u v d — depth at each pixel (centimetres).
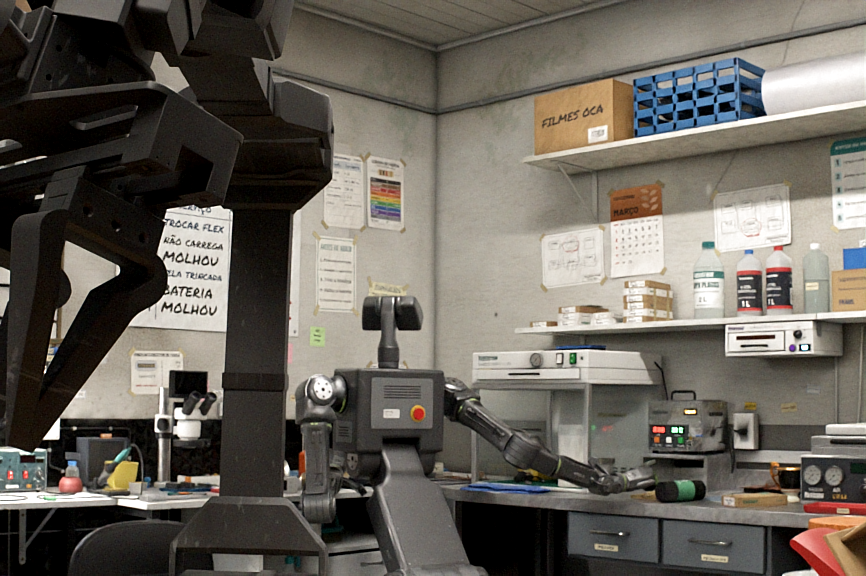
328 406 313.4
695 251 397.7
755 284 364.1
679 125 374.2
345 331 447.8
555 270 441.1
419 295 479.2
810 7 372.6
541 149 418.3
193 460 391.2
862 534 56.8
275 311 75.6
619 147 390.2
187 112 35.3
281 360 74.8
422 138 486.9
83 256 366.2
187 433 337.0
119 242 37.1
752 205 382.9
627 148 391.5
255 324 75.4
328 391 313.6
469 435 465.1
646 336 409.2
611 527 336.7
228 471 72.9
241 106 65.4
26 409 36.0
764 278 377.7
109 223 36.8
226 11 47.7
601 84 399.0
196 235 398.9
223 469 72.9
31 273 35.1
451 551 301.4
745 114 360.7
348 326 449.1
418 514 306.0
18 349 35.6
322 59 448.3
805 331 339.5
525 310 450.1
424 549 298.2
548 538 420.9
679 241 402.7
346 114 455.8
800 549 106.3
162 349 386.2
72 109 37.0
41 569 345.7
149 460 378.3
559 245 440.5
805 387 363.5
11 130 39.7
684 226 401.8
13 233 36.0
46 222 35.0
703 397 390.3
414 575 289.5
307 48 442.9
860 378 349.2
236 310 75.6
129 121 37.1
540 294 445.5
